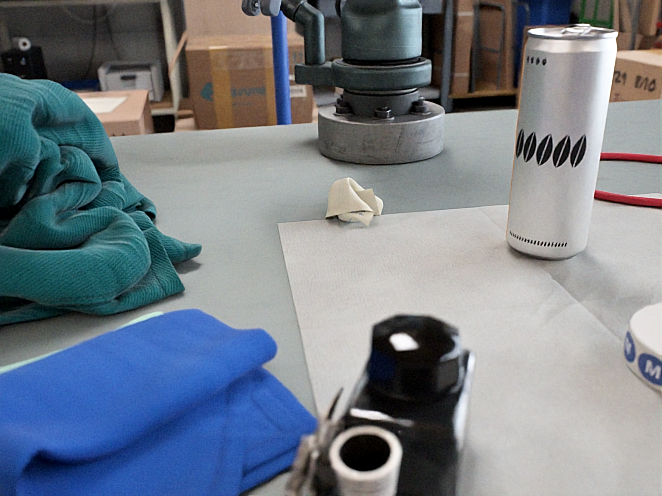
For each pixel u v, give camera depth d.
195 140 0.814
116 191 0.479
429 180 0.639
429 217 0.543
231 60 2.185
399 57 0.675
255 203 0.589
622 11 3.743
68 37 4.500
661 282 0.423
